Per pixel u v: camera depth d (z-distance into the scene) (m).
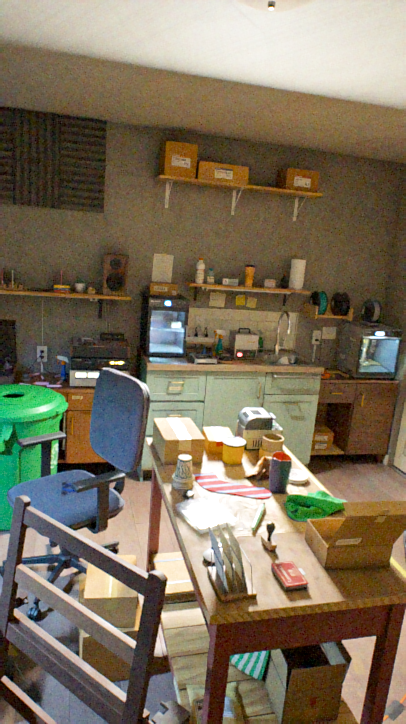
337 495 3.740
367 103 2.597
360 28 1.739
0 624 1.365
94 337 3.889
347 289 4.315
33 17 1.882
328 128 3.199
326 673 1.549
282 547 1.512
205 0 1.632
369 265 4.311
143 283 3.881
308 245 4.133
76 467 3.828
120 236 3.755
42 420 2.868
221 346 3.894
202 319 4.047
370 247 4.272
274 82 2.391
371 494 3.802
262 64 2.166
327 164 4.007
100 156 3.555
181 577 2.156
